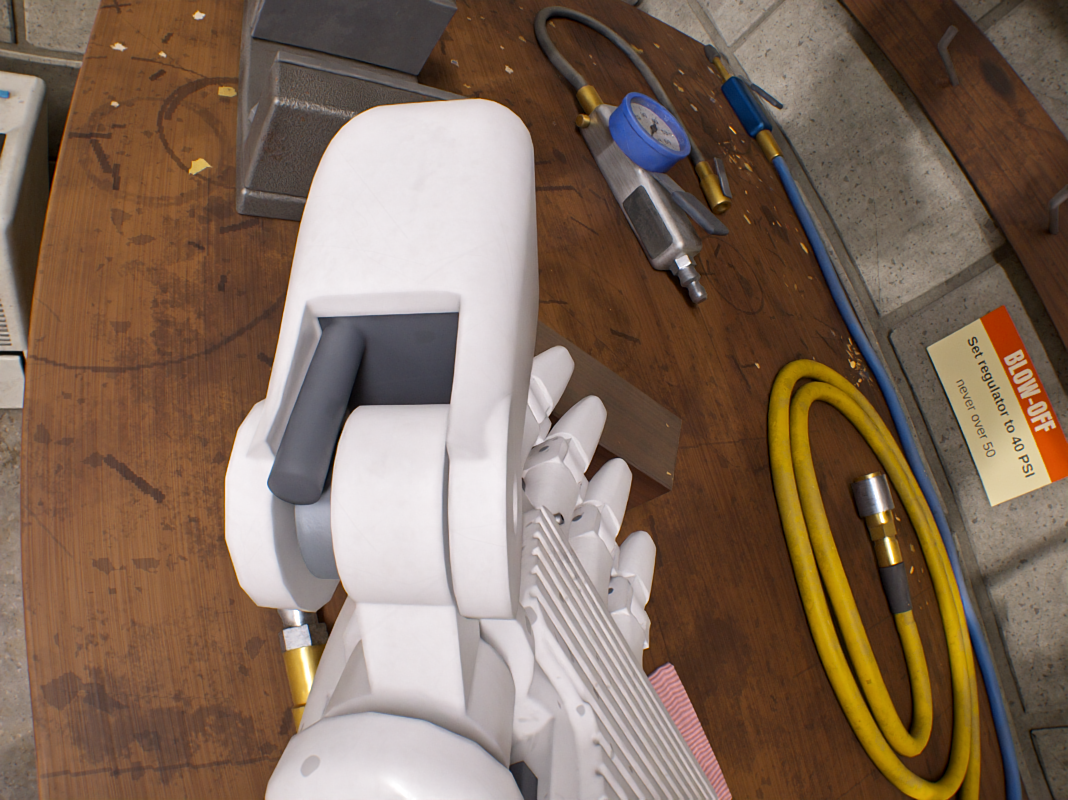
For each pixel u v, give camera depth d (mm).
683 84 591
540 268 340
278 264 250
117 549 172
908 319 557
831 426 449
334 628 70
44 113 618
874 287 585
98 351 193
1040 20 428
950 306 521
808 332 493
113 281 206
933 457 539
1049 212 389
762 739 282
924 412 544
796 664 318
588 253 370
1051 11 421
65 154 211
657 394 348
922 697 359
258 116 219
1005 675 464
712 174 485
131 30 254
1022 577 459
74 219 205
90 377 188
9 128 551
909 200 550
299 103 206
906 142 547
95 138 222
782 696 302
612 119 388
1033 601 449
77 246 202
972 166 477
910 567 435
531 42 456
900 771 311
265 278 244
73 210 206
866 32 569
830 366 491
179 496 191
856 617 326
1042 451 449
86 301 197
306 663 178
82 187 211
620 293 370
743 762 269
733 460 362
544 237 354
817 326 509
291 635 181
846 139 601
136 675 160
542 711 56
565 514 139
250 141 229
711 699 276
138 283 212
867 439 467
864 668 318
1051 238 425
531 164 52
